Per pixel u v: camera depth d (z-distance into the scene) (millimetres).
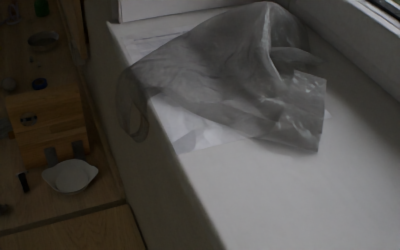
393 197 455
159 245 915
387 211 440
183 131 532
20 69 1841
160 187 751
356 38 609
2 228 1194
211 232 427
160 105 571
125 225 1156
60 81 1770
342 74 640
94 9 1045
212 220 431
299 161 496
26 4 2376
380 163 495
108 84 1087
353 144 520
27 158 1351
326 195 457
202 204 447
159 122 546
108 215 1180
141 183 942
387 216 434
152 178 803
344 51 676
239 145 515
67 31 2003
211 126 540
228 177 475
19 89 1724
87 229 1141
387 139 529
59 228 1139
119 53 688
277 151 508
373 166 491
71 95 1280
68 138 1368
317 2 675
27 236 1113
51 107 1277
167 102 576
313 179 475
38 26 2156
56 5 2354
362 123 552
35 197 1290
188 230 629
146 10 752
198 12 788
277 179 474
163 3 756
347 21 618
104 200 1292
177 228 699
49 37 2037
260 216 435
